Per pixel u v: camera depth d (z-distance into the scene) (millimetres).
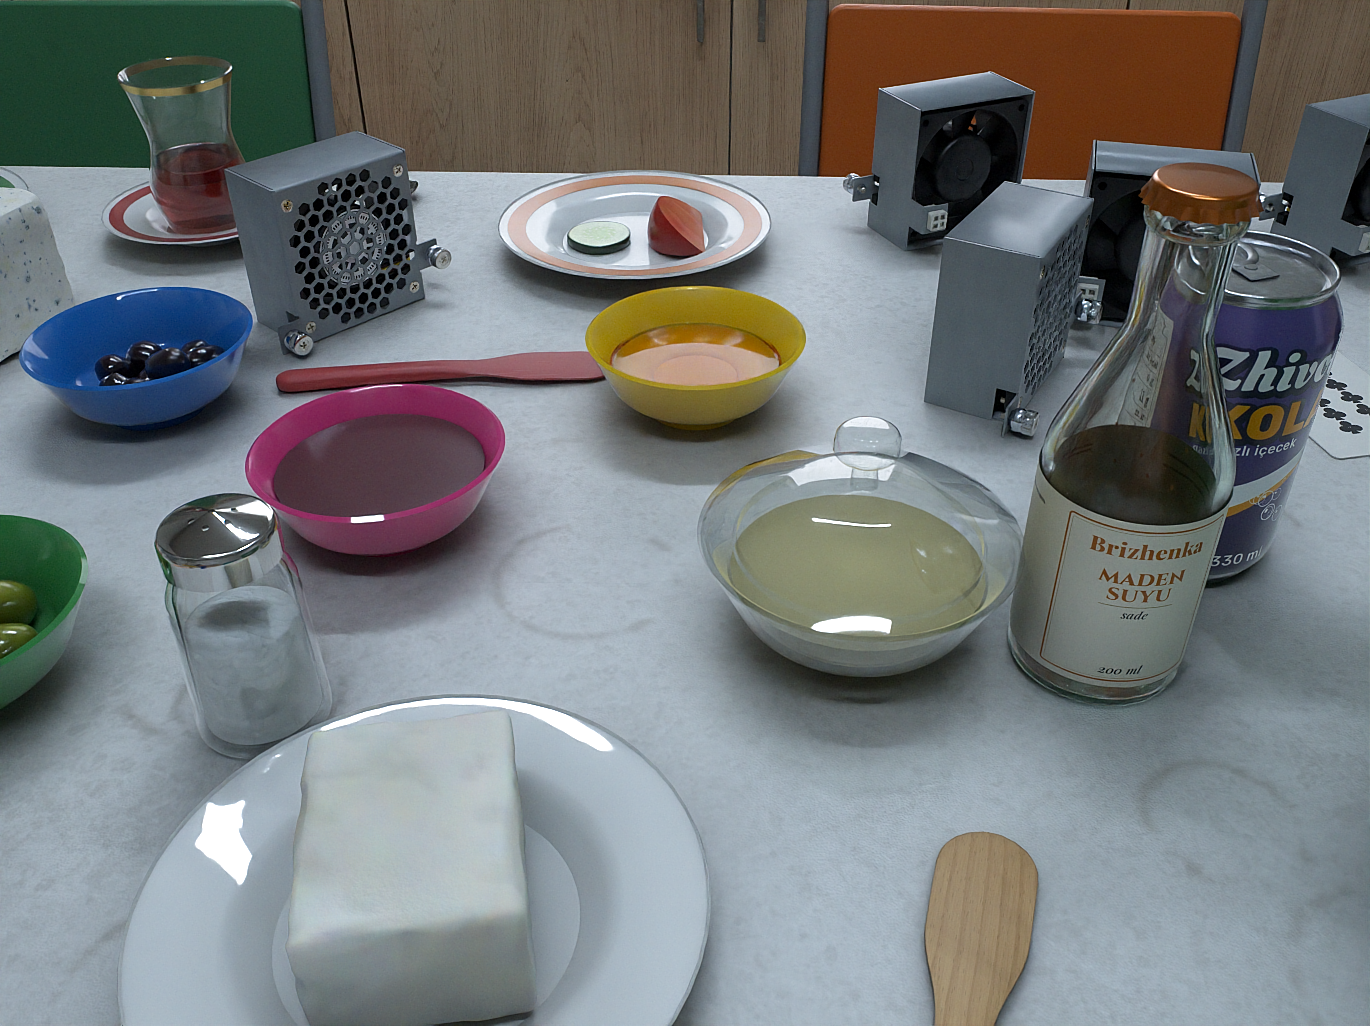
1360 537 481
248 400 568
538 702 385
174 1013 303
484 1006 303
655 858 340
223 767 387
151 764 388
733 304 576
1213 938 336
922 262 685
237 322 565
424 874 295
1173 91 888
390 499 457
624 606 449
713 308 579
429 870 296
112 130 937
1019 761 388
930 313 636
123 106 930
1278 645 431
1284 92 1973
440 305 645
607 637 435
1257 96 1978
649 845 344
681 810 352
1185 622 390
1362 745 393
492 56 1996
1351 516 492
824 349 605
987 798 376
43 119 934
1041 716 403
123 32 911
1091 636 389
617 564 469
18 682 387
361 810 311
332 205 600
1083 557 376
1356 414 552
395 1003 297
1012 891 344
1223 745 393
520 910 287
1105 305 619
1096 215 596
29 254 593
